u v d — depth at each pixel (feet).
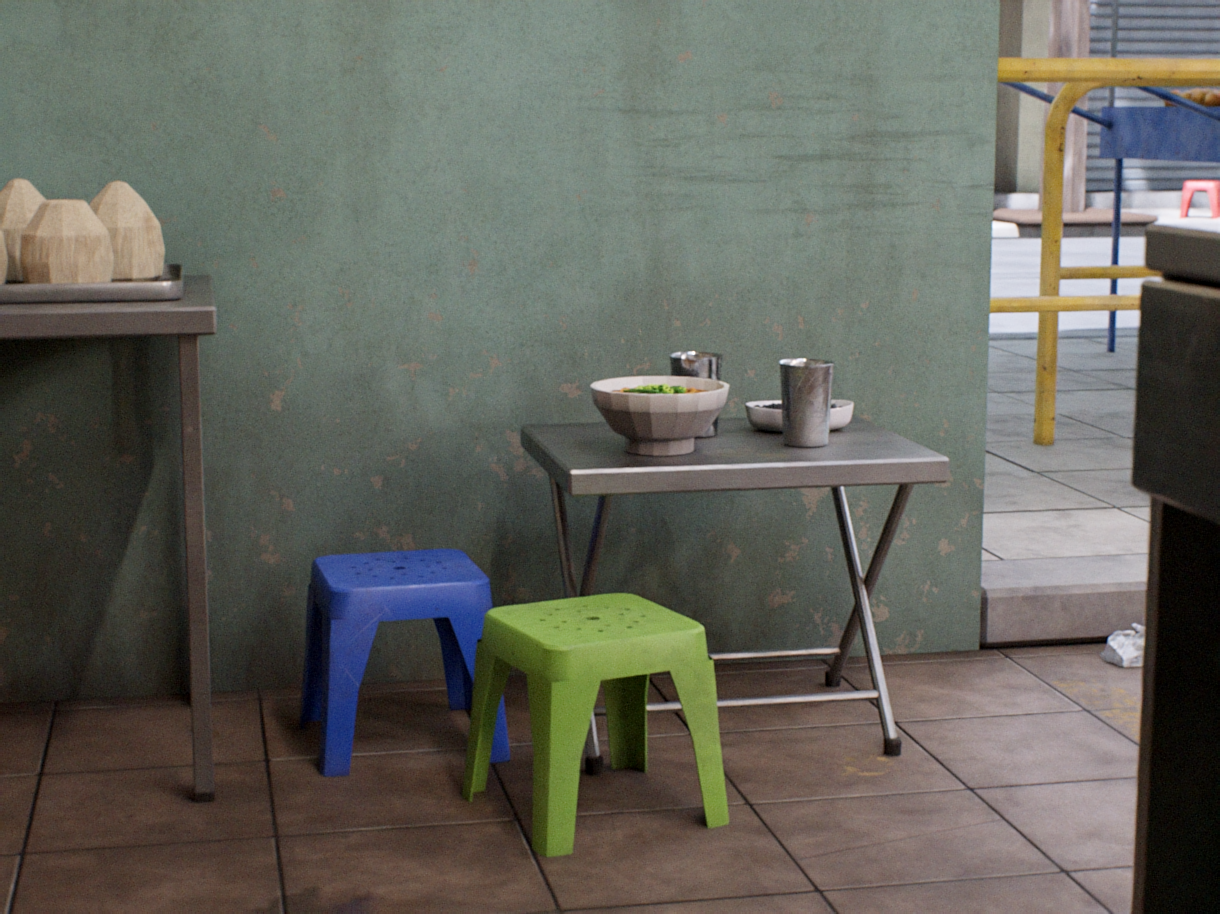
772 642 10.787
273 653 10.265
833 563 10.780
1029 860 7.966
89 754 9.261
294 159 9.878
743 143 10.303
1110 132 21.097
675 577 10.620
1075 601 11.102
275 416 10.069
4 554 9.922
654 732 9.586
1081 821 8.398
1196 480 4.583
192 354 8.297
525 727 9.663
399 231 10.036
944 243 10.603
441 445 10.258
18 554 9.935
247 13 9.720
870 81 10.379
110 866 7.885
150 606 10.105
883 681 9.404
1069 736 9.530
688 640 8.201
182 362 8.295
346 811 8.510
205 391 9.981
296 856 8.000
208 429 10.015
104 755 9.246
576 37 10.047
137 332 8.167
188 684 10.208
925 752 9.292
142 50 9.654
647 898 7.577
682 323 10.398
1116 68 12.865
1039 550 12.009
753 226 10.386
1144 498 13.577
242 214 9.873
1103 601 11.135
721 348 10.461
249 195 9.865
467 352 10.204
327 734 8.939
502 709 9.139
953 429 10.786
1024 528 12.634
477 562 10.396
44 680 10.063
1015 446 15.635
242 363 9.993
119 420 9.922
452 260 10.112
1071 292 31.992
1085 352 21.628
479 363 10.226
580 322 10.292
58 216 8.435
